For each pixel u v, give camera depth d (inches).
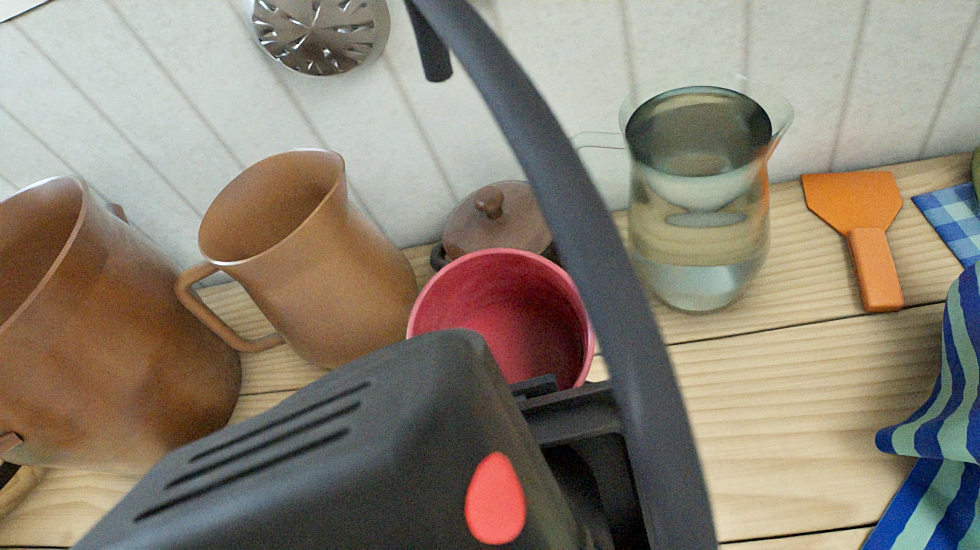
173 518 2.04
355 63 15.68
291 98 17.87
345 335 17.42
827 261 18.16
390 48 16.45
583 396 6.96
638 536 7.43
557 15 15.59
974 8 14.69
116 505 2.52
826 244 18.57
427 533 1.98
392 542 1.98
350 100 18.02
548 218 2.06
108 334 15.18
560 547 2.72
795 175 20.65
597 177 20.96
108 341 15.18
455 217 18.33
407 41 16.27
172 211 22.31
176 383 17.70
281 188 18.06
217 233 16.61
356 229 16.78
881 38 15.68
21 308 12.84
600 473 7.20
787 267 18.49
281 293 15.75
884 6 14.82
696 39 16.10
